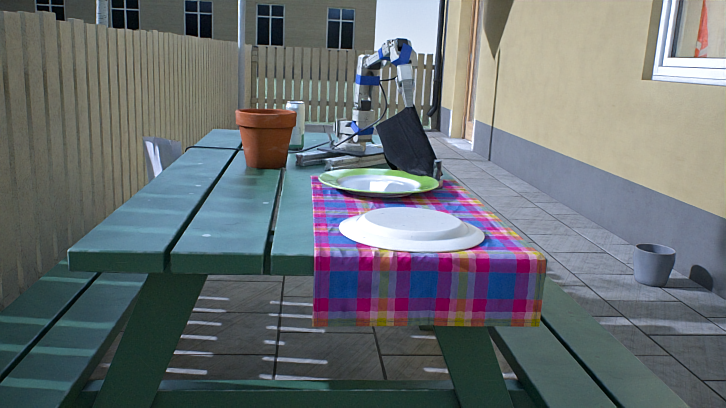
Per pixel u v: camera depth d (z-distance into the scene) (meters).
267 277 2.931
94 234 1.001
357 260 0.959
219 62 5.657
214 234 1.032
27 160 1.763
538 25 5.371
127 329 1.105
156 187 1.353
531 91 5.496
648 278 3.045
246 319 2.465
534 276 0.987
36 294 1.500
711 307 2.826
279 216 1.164
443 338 1.161
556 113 4.939
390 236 1.016
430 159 1.527
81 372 1.159
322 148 1.770
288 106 1.919
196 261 0.942
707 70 3.195
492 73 6.653
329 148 1.777
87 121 2.244
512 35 6.041
